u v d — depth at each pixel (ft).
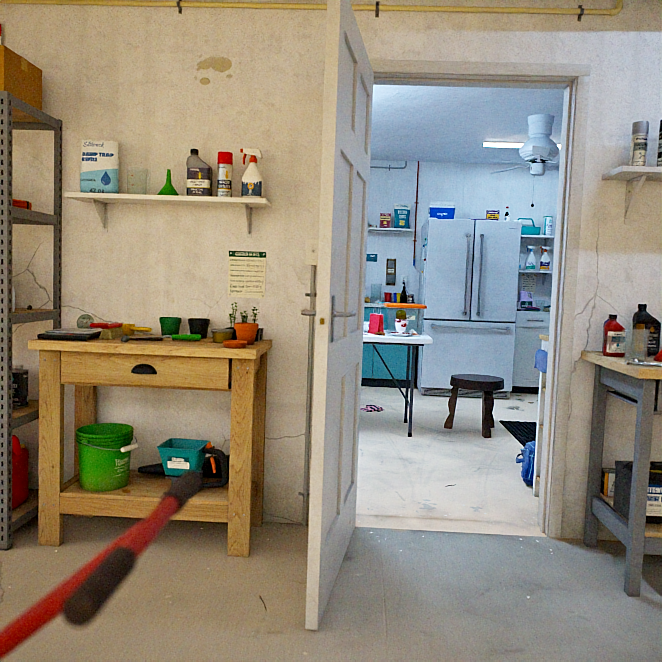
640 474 7.685
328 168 6.399
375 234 23.552
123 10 9.326
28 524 9.324
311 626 6.745
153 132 9.431
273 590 7.622
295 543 9.004
